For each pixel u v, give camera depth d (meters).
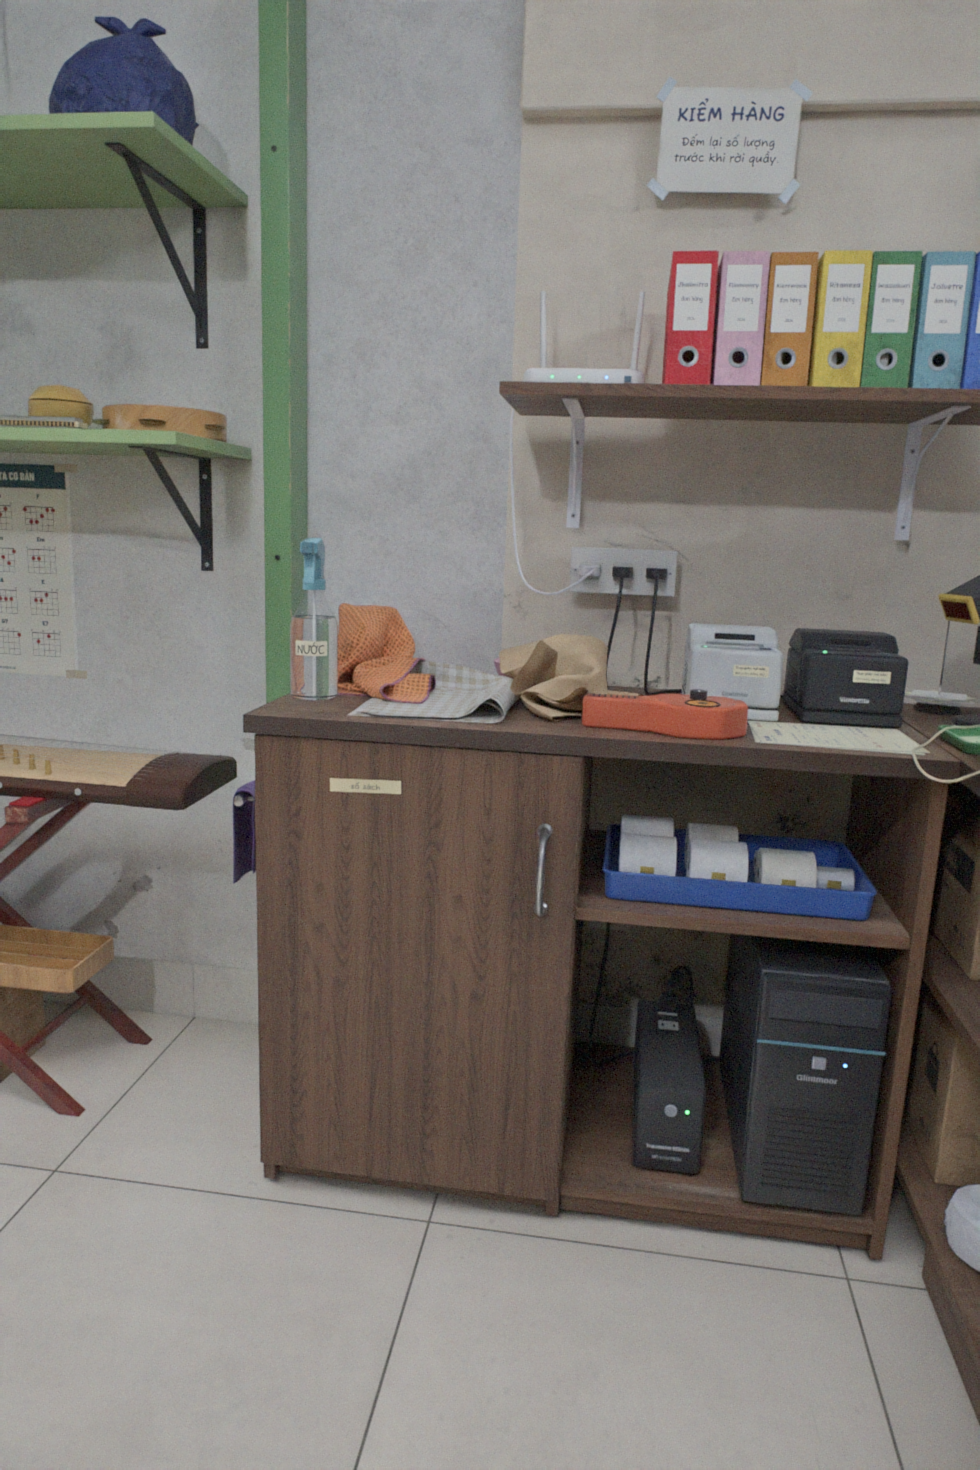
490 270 1.628
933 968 1.357
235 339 1.712
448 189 1.612
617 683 1.736
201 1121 1.653
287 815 1.352
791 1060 1.336
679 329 1.341
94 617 1.856
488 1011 1.367
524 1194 1.417
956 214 1.512
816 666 1.389
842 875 1.410
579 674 1.498
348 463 1.727
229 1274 1.320
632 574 1.616
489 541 1.718
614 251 1.594
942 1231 1.282
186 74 1.636
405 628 1.647
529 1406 1.138
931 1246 1.259
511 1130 1.399
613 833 1.585
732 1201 1.402
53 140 1.397
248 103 1.631
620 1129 1.562
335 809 1.339
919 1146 1.450
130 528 1.810
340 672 1.546
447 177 1.609
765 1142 1.364
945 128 1.492
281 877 1.372
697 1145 1.440
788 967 1.347
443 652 1.771
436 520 1.725
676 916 1.327
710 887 1.348
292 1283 1.309
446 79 1.580
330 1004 1.401
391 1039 1.398
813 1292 1.327
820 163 1.526
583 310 1.619
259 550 1.783
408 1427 1.106
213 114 1.643
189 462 1.769
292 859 1.364
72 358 1.762
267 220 1.578
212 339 1.718
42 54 1.664
